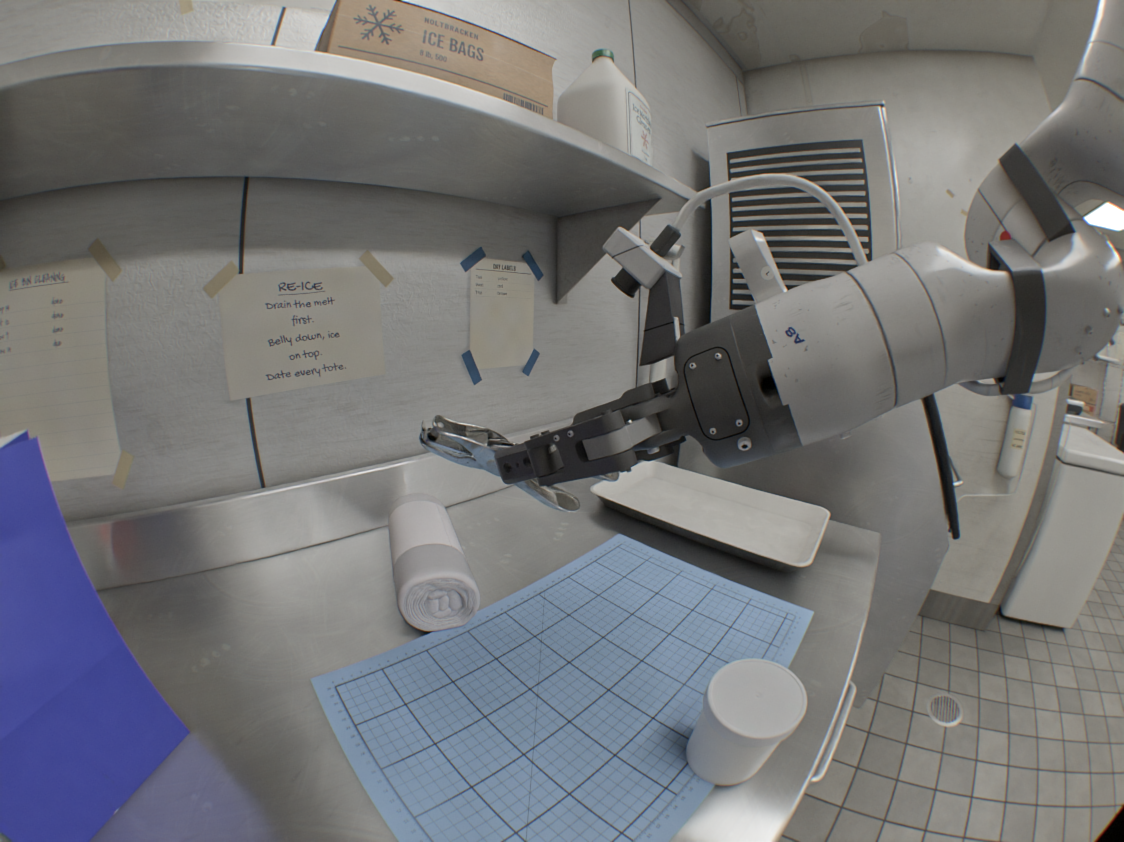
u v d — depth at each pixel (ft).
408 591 1.105
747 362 0.512
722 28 3.679
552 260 2.501
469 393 2.220
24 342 0.627
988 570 2.717
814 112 2.462
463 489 2.172
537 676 0.998
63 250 0.721
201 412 1.273
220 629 0.949
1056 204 0.191
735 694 0.633
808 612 1.139
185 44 0.435
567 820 0.526
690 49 3.473
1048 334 0.237
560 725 0.816
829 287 0.471
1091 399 4.090
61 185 0.614
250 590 1.202
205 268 1.209
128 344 1.012
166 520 1.107
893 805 1.172
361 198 1.629
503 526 1.941
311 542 1.592
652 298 0.655
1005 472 2.539
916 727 1.869
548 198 2.020
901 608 2.058
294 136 0.992
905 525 2.113
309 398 1.615
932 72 2.508
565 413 2.781
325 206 1.522
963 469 3.180
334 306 1.627
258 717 0.669
